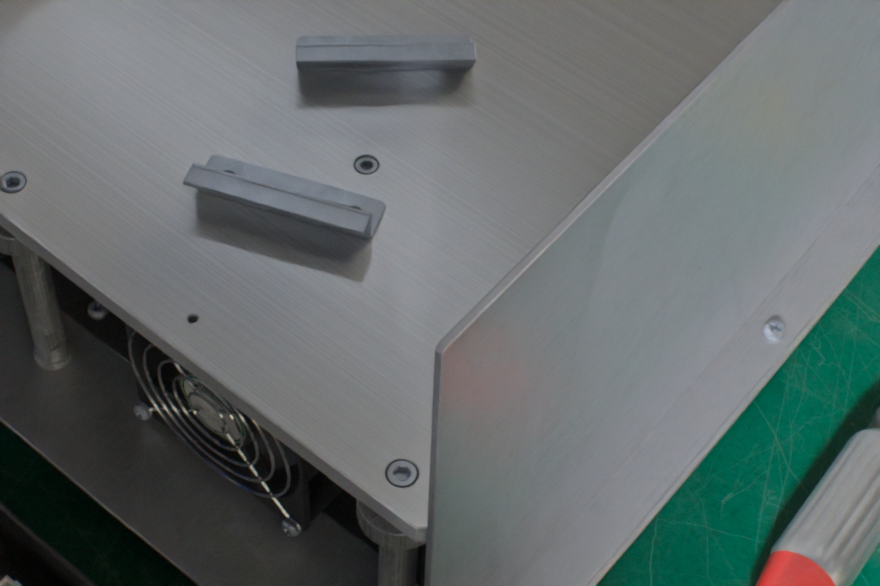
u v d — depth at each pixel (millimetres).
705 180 582
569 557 674
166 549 672
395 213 632
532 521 637
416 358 594
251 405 580
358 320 602
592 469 667
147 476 692
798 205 714
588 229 510
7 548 675
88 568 676
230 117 658
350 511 684
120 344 729
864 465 680
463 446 524
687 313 657
